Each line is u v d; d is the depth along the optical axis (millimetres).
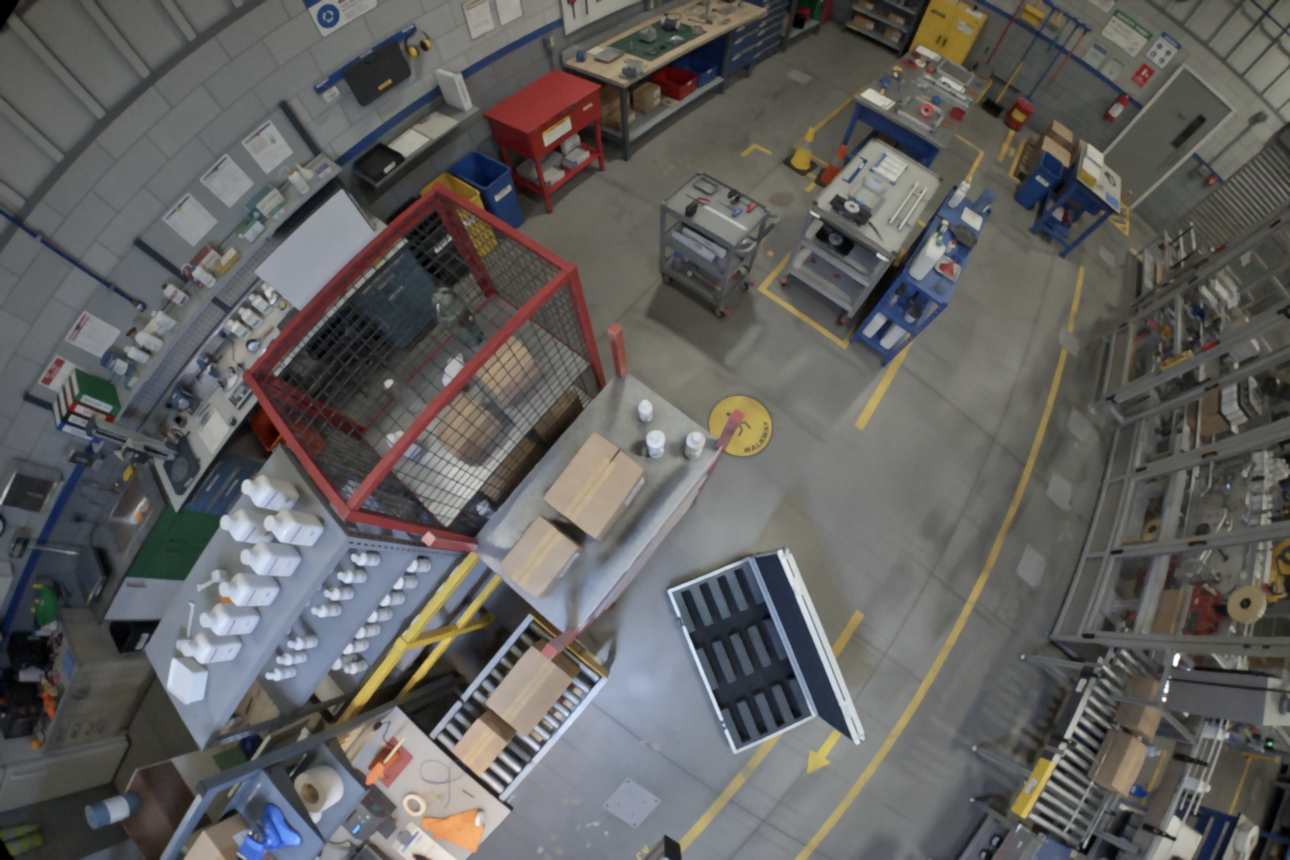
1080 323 3584
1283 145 2126
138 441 1696
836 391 3245
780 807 2356
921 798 2342
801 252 3346
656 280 3502
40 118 713
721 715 2436
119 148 1124
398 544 1353
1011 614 2740
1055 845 1604
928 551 2890
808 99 4413
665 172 3901
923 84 3362
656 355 3296
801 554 2880
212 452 2064
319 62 1758
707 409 3176
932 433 3163
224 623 865
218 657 882
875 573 2843
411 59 2215
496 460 1683
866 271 2904
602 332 3346
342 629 1389
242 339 2308
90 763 1648
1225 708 914
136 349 1600
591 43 3243
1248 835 1169
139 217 1410
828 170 3796
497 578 2289
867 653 2677
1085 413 3268
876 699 2579
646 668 2641
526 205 3750
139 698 2213
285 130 1856
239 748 1672
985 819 2254
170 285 1694
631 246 3607
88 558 1700
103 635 1902
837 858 2222
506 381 1699
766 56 4685
